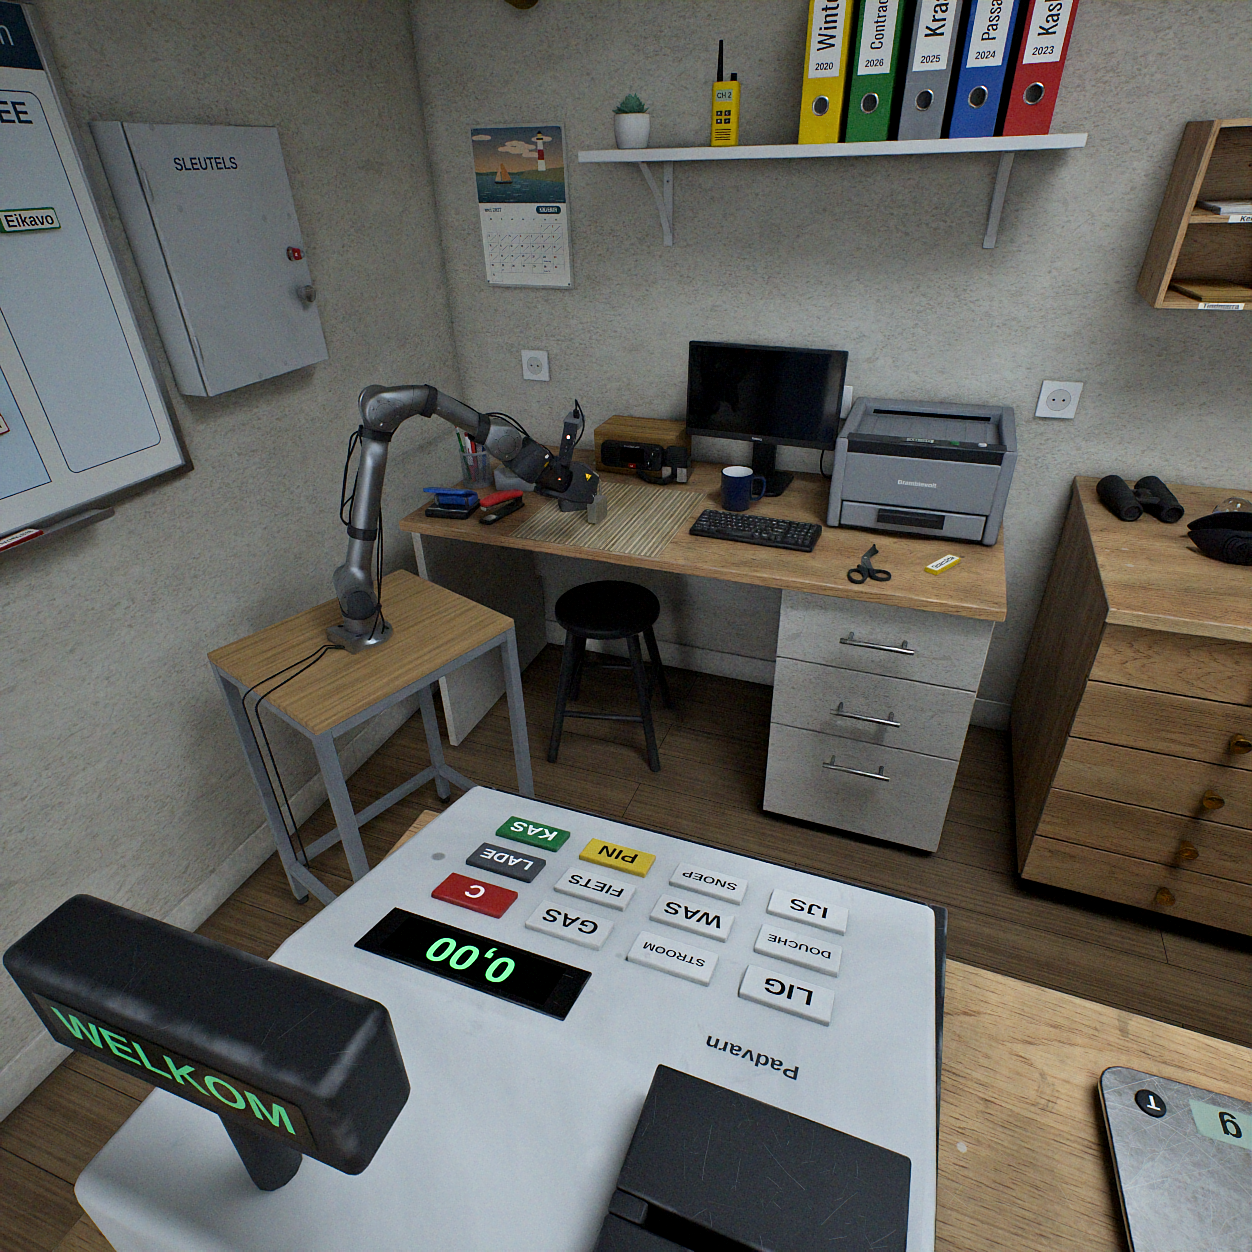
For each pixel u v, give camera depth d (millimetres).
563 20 1870
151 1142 384
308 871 1790
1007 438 1710
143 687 1592
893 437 1737
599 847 588
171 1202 362
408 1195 361
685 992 459
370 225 1971
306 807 2101
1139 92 1579
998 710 2337
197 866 1802
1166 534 1650
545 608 2779
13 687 1362
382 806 1970
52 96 1259
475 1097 396
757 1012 449
